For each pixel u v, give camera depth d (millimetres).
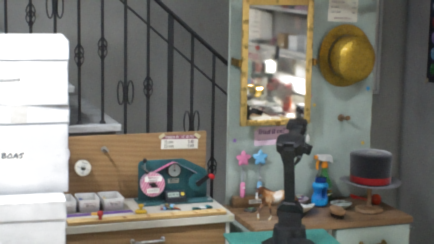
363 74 4209
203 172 4113
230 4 4102
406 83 5575
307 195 4375
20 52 2873
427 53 5344
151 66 5072
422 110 5417
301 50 4146
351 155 4140
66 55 2907
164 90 5119
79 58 4010
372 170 4073
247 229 3995
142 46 5037
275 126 4262
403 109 5619
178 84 5140
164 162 4045
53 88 2918
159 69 5090
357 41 4165
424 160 5417
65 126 2959
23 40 2897
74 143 3985
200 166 4103
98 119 4195
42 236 2882
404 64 5587
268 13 4066
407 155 5595
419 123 5453
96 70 4976
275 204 4265
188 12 5092
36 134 2936
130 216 3753
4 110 2891
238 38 4134
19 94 2897
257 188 3957
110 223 3705
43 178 2966
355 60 4179
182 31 5098
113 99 5032
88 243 3704
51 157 2962
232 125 4192
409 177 5582
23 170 2943
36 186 2963
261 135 4246
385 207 4265
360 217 4087
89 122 4112
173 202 4010
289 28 4110
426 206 5415
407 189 5610
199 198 4093
